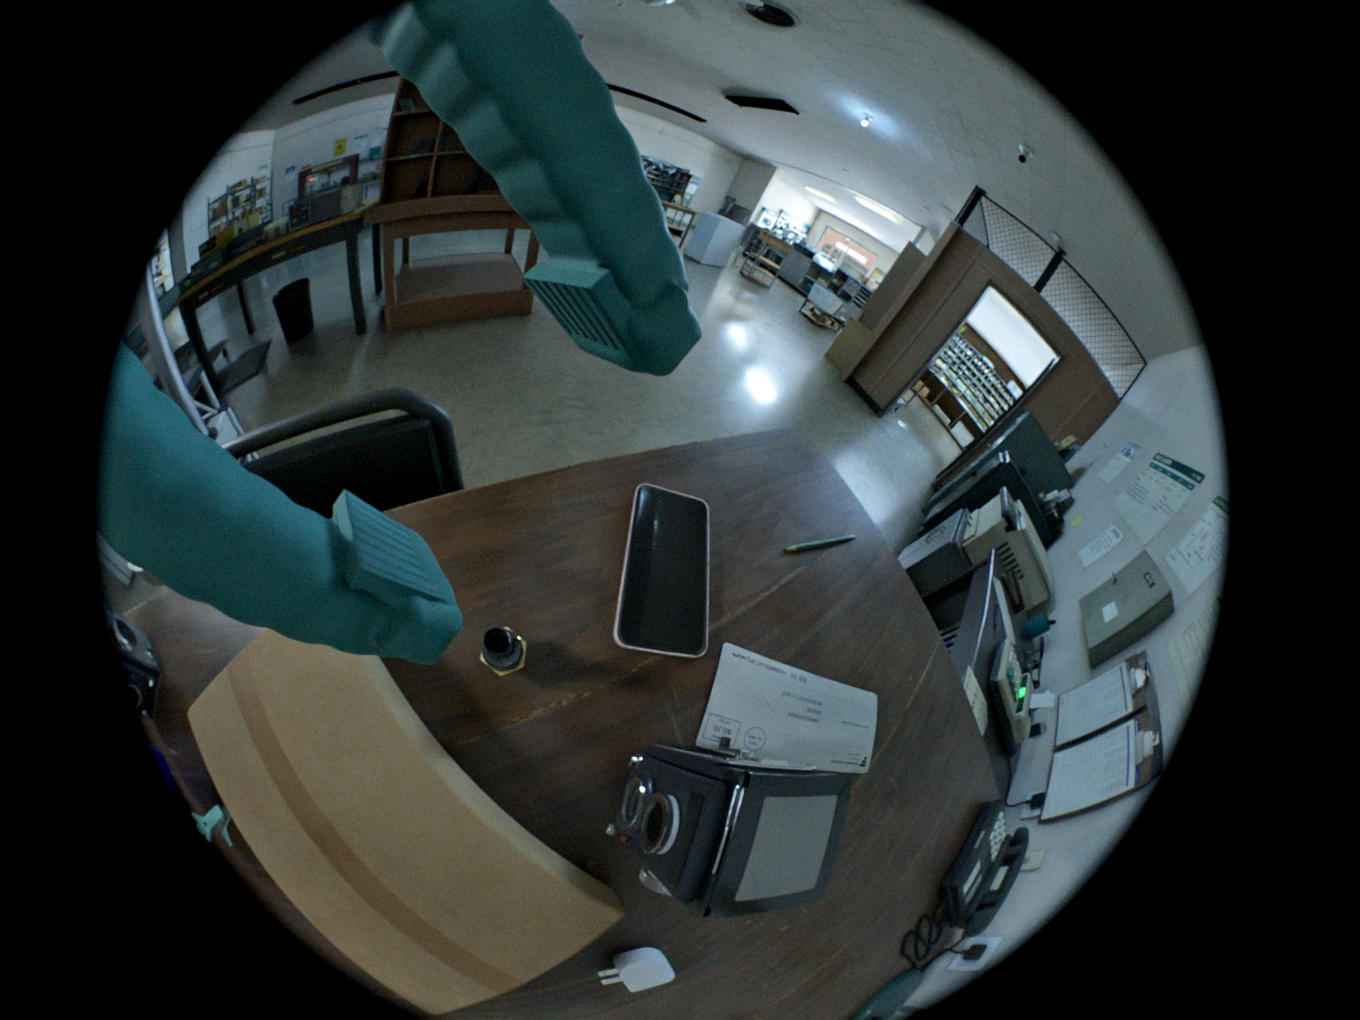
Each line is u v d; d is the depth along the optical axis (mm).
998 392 3911
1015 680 407
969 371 4194
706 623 275
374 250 1301
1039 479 1339
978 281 1632
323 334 1185
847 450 2282
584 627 249
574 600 259
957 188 1381
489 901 73
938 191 1775
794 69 926
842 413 2676
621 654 247
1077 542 750
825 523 427
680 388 1901
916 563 1284
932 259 1879
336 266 1658
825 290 4417
